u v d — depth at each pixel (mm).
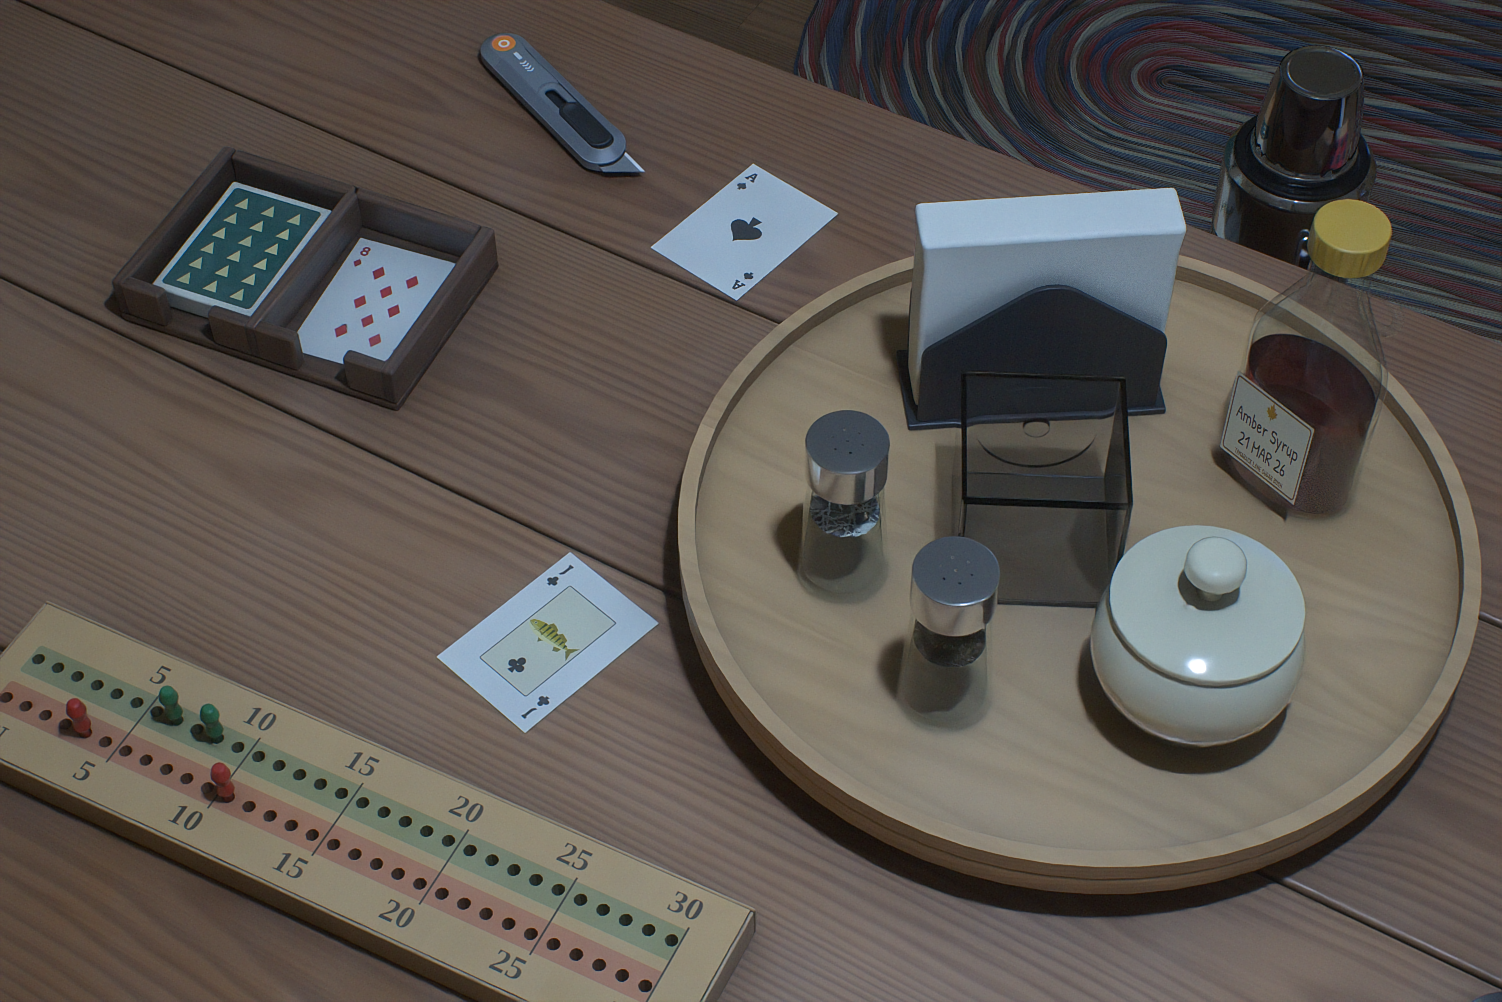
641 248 1311
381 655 1137
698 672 1130
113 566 1172
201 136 1370
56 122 1378
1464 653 1078
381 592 1161
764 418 1182
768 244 1312
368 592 1161
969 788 1045
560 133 1355
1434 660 1087
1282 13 2579
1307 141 1387
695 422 1230
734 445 1171
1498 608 1152
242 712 1093
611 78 1400
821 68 2527
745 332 1271
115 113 1383
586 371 1253
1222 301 1232
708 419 1169
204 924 1046
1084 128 2465
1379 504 1145
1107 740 1060
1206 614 1007
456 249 1293
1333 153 1394
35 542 1182
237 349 1253
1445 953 1035
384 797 1063
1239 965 1031
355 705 1119
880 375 1200
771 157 1357
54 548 1180
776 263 1302
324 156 1359
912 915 1047
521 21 1434
